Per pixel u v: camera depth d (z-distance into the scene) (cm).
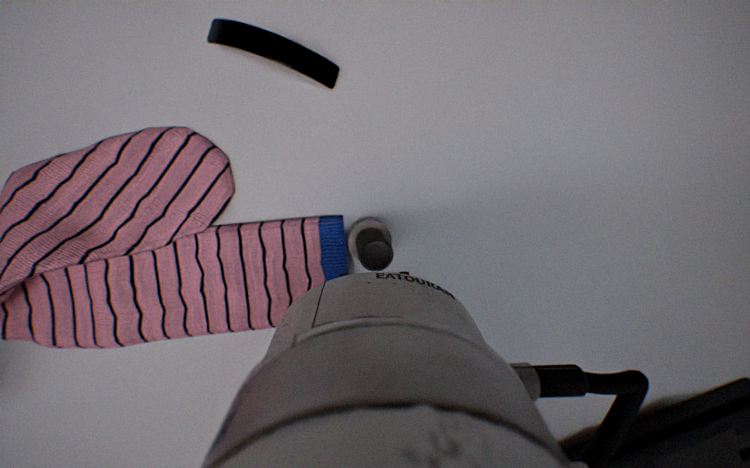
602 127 26.0
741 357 29.5
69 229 21.5
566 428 28.7
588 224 26.8
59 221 21.5
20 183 21.1
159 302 23.6
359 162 24.6
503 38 24.5
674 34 25.7
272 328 25.4
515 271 26.7
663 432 27.7
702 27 25.8
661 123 26.4
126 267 22.8
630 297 27.9
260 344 25.5
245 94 23.4
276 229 23.8
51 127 22.5
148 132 22.3
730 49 26.2
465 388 5.7
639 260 27.6
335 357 6.3
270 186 24.2
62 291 22.9
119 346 23.5
